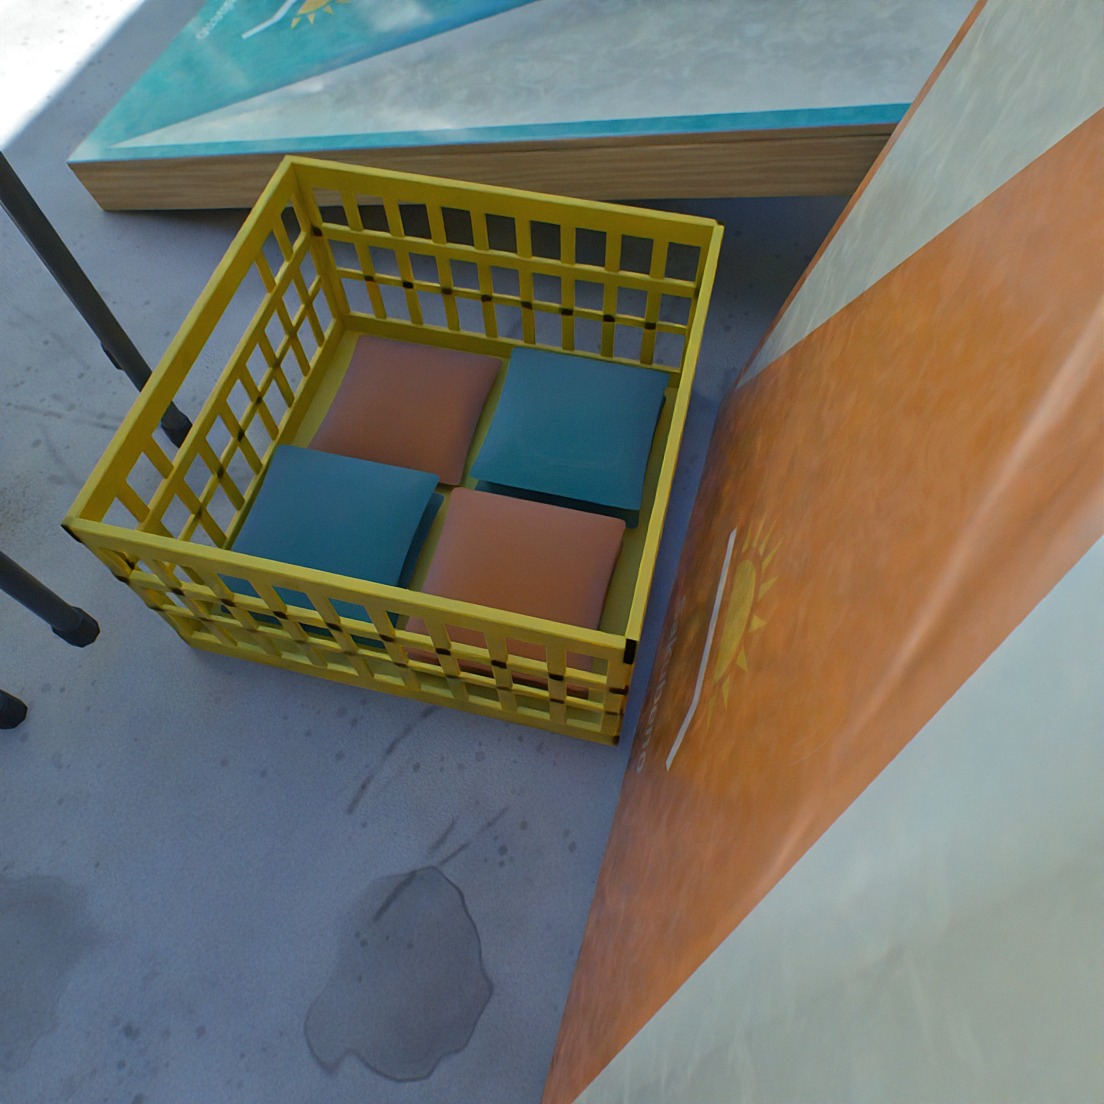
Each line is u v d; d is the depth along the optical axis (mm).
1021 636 213
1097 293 234
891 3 674
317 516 657
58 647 680
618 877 521
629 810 554
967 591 245
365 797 618
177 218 929
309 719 648
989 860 195
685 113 661
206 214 932
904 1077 197
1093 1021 152
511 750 634
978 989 183
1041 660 202
